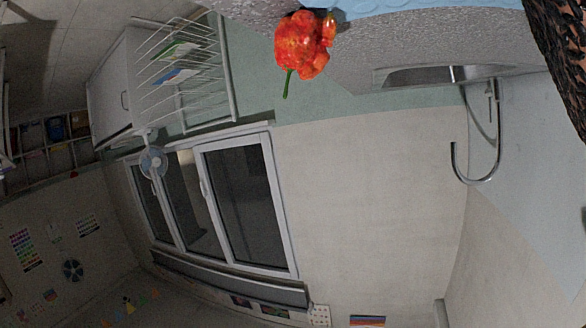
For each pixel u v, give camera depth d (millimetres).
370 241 1182
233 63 1195
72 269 1578
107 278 2233
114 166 2223
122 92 1078
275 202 1353
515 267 386
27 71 566
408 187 1023
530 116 333
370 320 1328
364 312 1352
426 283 1109
